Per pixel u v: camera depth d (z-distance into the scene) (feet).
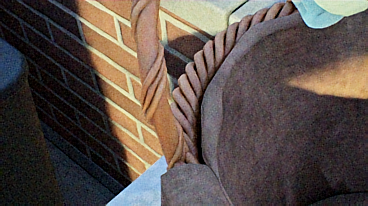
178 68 3.175
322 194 1.457
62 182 5.210
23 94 3.201
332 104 1.326
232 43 1.178
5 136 3.235
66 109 4.739
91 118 4.474
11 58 3.149
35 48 4.446
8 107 3.145
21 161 3.425
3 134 3.217
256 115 1.245
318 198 1.459
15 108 3.185
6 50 3.190
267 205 1.355
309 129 1.350
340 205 1.446
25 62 3.146
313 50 1.245
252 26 1.162
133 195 1.575
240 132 1.214
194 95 1.102
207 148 0.998
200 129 1.127
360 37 1.245
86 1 3.460
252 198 1.290
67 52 4.076
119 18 3.306
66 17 3.769
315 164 1.405
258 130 1.262
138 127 3.974
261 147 1.284
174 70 3.216
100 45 3.663
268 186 1.340
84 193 5.122
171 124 0.976
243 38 1.145
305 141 1.364
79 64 4.052
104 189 5.131
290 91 1.281
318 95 1.307
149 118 0.962
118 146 4.421
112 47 3.567
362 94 1.317
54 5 3.790
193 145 1.033
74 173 5.259
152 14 0.951
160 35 3.109
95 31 3.601
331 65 1.272
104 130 4.431
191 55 3.013
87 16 3.561
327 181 1.441
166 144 0.993
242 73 1.182
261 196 1.328
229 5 2.516
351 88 1.310
